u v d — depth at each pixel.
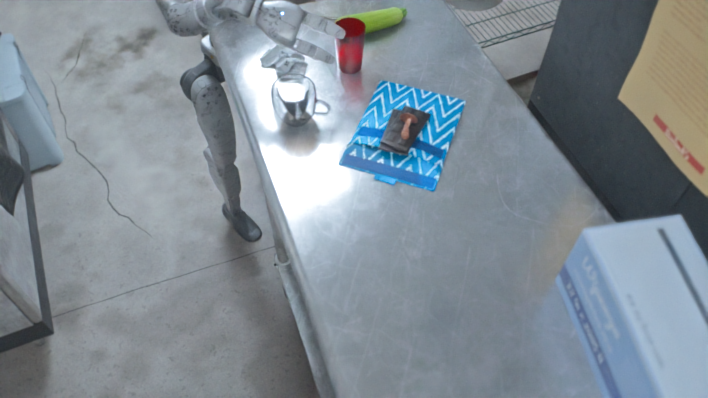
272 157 1.220
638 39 1.056
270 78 1.365
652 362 0.794
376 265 1.067
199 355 1.893
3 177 1.529
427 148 1.226
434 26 1.489
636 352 0.818
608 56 1.145
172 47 2.802
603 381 0.925
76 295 2.014
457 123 1.281
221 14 1.258
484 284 1.048
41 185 2.296
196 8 1.239
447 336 0.988
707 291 0.860
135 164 2.366
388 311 1.013
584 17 1.181
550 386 0.940
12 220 1.764
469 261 1.076
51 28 2.886
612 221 1.135
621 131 1.170
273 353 1.899
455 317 1.009
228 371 1.863
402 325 0.998
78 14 2.953
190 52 2.783
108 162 2.370
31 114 2.143
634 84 1.081
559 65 1.305
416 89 1.346
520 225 1.126
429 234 1.110
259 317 1.973
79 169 2.347
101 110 2.545
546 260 1.080
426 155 1.216
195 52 2.783
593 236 0.916
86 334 1.930
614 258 0.893
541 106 1.417
